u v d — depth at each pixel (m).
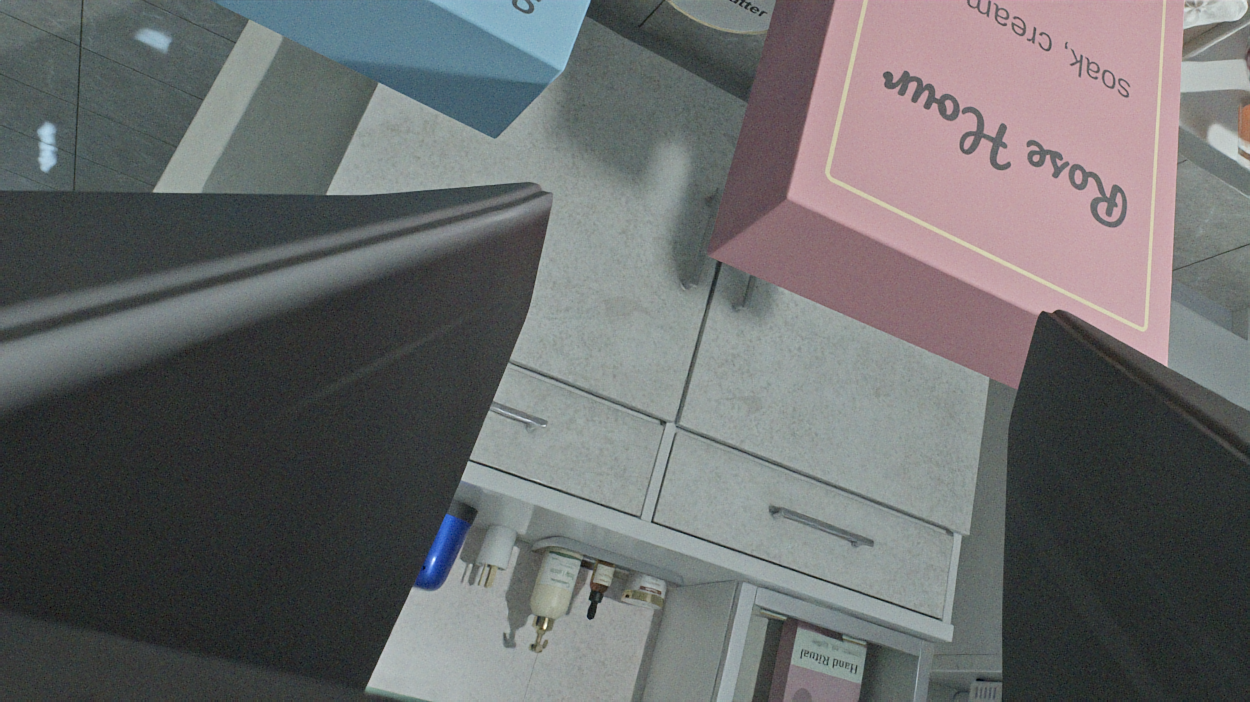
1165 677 0.062
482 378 0.088
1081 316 0.358
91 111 2.711
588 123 1.788
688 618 1.847
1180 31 0.438
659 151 1.846
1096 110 0.396
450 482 0.086
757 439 1.779
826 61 0.339
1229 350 2.320
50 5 2.311
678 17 1.932
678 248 1.808
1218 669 0.057
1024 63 0.384
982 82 0.371
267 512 0.055
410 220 0.067
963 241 0.343
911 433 1.953
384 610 0.077
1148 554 0.068
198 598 0.050
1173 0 0.442
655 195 1.815
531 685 1.780
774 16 0.401
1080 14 0.409
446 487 0.085
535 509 1.595
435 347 0.074
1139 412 0.073
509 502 1.588
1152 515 0.068
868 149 0.336
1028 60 0.386
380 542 0.073
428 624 1.725
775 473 1.798
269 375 0.052
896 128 0.344
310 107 1.885
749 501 1.757
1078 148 0.384
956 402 2.032
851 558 1.828
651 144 1.842
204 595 0.051
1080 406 0.084
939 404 2.008
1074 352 0.088
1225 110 0.678
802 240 0.336
